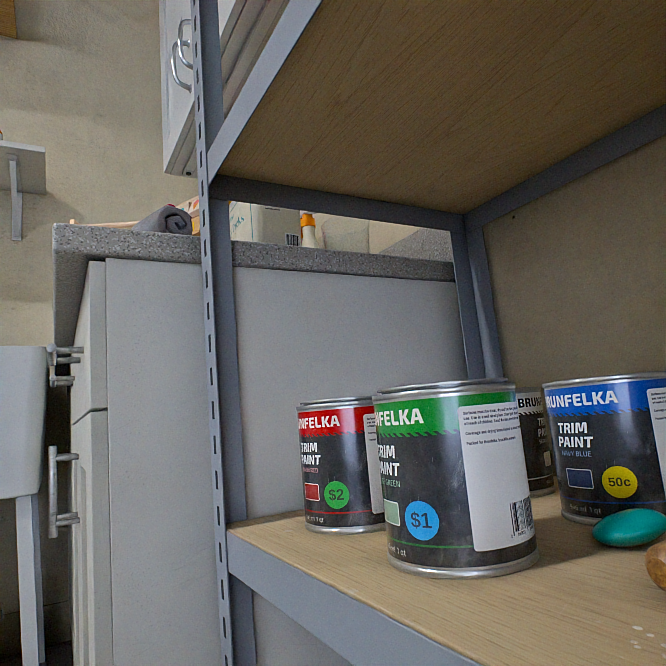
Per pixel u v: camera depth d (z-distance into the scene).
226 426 0.574
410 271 0.783
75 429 0.949
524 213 0.737
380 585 0.312
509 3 0.393
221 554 0.525
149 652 0.522
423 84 0.485
